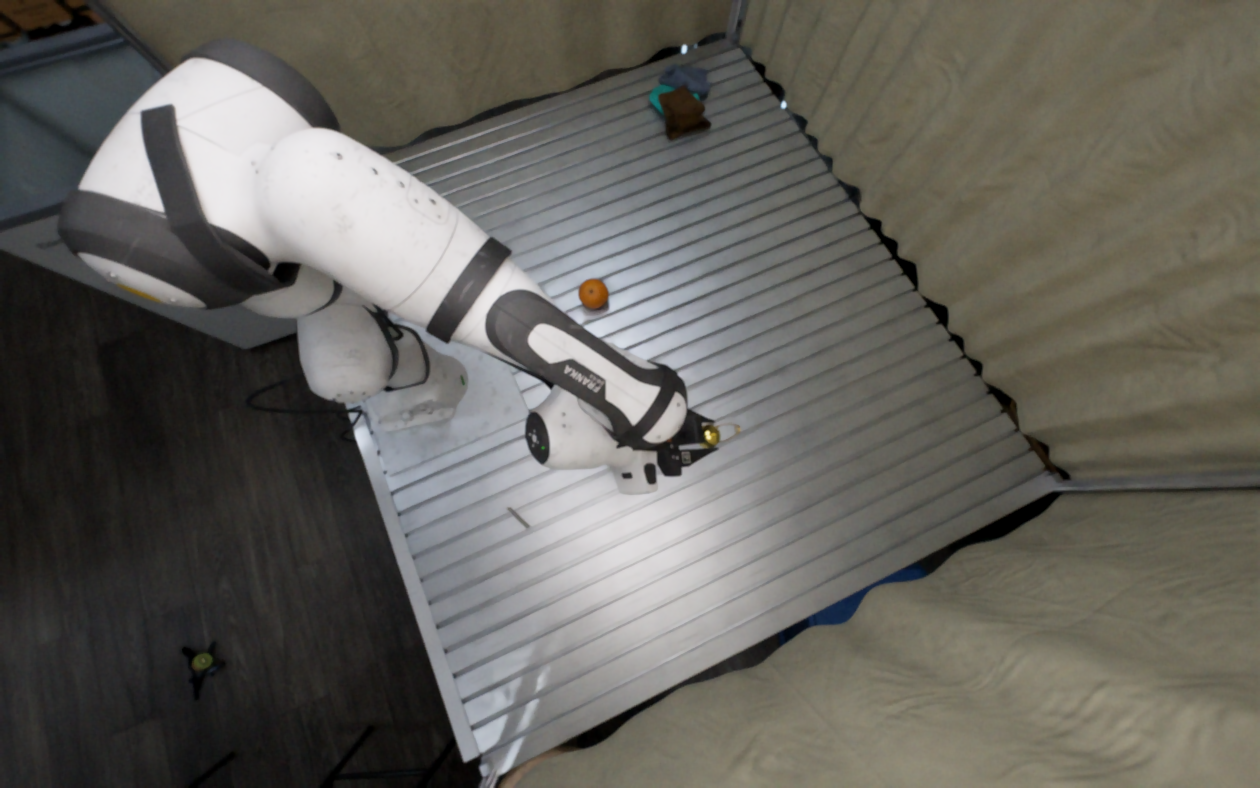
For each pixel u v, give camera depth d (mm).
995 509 906
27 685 1584
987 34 724
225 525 1730
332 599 1661
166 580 1677
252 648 1617
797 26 1056
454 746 1539
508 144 1143
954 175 866
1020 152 741
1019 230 785
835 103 1049
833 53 1001
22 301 1979
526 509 905
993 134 771
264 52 321
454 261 340
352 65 935
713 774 556
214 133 294
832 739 550
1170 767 359
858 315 1032
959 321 977
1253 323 588
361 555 1702
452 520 898
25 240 1139
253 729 1551
